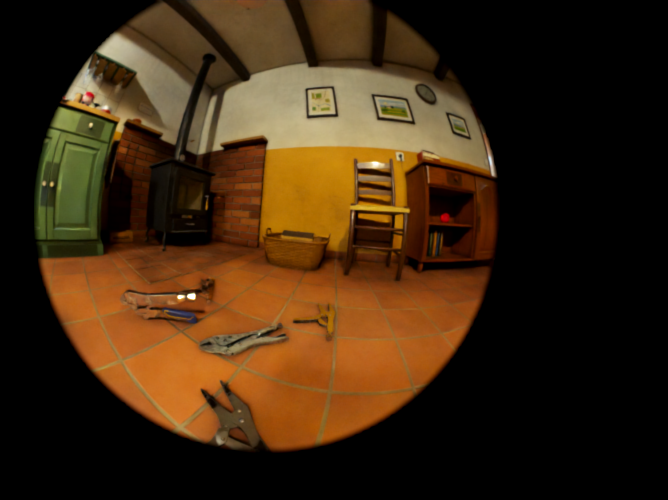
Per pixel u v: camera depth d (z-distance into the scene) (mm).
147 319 321
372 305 500
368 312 455
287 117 1591
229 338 328
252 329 397
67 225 412
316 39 1096
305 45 1146
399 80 1024
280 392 182
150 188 1198
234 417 111
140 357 184
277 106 1646
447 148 839
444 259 648
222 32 1049
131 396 79
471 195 548
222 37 1127
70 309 162
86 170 512
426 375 98
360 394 141
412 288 568
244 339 336
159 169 1156
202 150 2086
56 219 337
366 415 84
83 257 499
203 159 2027
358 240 1174
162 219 1085
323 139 1428
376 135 1208
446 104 752
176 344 272
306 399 159
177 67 1409
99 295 312
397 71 1014
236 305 529
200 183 1543
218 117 2015
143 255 859
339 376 206
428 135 946
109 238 898
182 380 173
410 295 504
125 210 1204
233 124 1888
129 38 597
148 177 1431
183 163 1159
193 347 280
